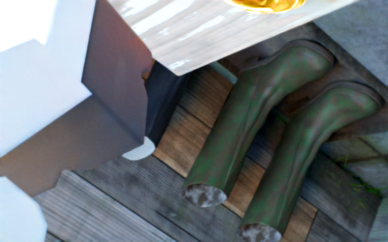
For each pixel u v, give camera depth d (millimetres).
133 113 81
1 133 60
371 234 2249
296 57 1866
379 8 1670
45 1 78
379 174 2280
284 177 1964
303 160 1977
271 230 2011
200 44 619
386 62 1819
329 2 510
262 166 2144
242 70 2031
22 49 69
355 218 2284
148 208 1952
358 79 1918
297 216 2181
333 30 1801
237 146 1889
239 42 594
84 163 83
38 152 82
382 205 2284
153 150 1814
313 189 2220
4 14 82
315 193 2222
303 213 2193
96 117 78
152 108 1794
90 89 76
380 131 2029
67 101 71
